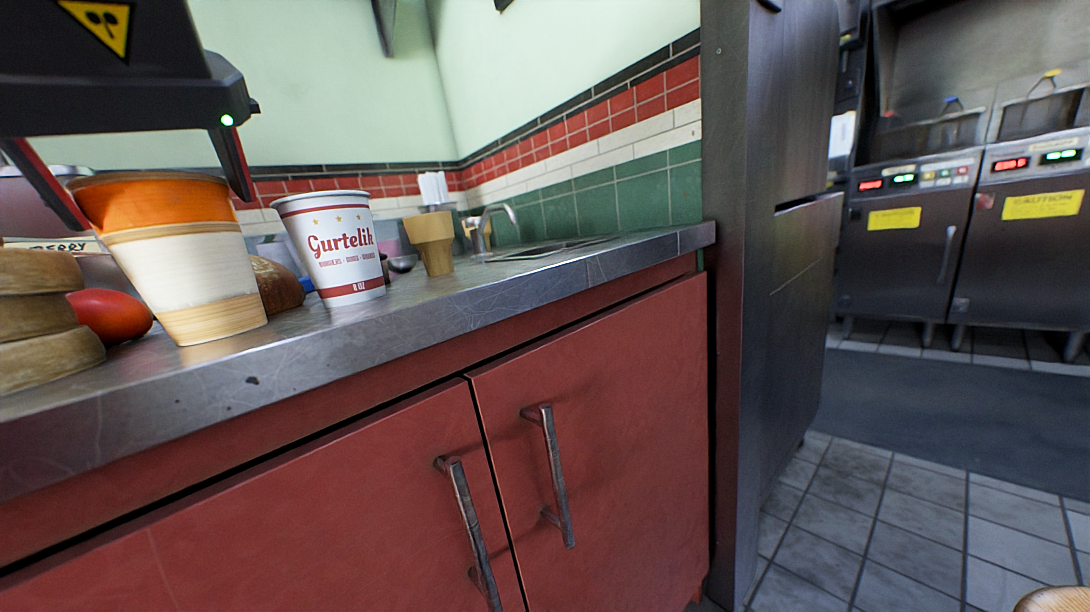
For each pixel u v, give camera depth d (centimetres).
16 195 42.2
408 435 26.9
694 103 51.0
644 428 50.0
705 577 81.0
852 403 141.7
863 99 184.0
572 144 69.6
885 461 111.9
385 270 42.8
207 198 22.9
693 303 54.4
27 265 19.3
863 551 86.8
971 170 142.7
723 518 71.4
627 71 56.6
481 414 31.2
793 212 73.6
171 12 16.5
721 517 71.7
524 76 73.4
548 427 30.9
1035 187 132.9
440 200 83.8
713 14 45.8
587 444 41.9
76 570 16.9
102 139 60.1
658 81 53.7
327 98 79.7
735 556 72.2
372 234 31.5
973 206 144.8
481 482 32.2
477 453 31.5
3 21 13.6
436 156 97.6
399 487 27.1
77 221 19.7
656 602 61.2
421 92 92.6
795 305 84.6
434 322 25.9
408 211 94.6
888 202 163.2
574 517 42.2
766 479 89.9
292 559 22.9
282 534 22.3
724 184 51.3
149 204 20.8
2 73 14.3
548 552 40.0
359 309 26.6
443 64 92.6
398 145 90.8
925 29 187.6
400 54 88.1
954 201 148.6
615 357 43.0
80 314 27.9
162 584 19.0
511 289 30.0
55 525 17.5
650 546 56.6
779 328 78.8
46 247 44.2
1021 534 84.3
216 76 19.3
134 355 23.9
